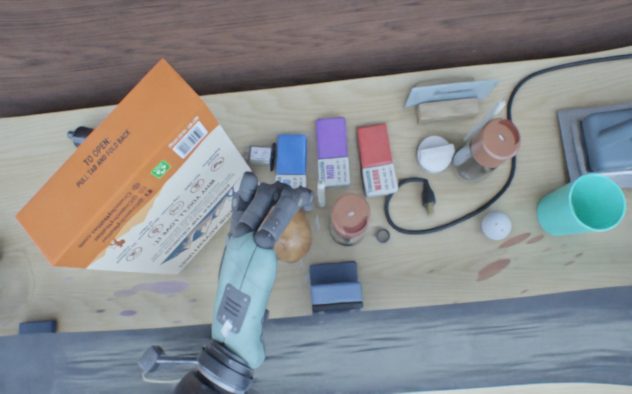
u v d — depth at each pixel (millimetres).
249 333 404
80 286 662
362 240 642
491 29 649
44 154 705
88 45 606
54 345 514
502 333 479
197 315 641
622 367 464
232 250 411
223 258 439
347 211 527
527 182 639
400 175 655
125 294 655
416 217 642
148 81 377
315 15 583
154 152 365
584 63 659
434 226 638
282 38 630
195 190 484
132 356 505
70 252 363
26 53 613
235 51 654
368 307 625
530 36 676
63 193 364
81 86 719
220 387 391
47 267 671
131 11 543
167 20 568
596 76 660
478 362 475
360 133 650
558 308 479
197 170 452
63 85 710
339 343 490
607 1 613
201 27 589
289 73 733
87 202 361
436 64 746
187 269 654
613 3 621
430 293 622
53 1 513
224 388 392
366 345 487
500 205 636
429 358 479
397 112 673
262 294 402
